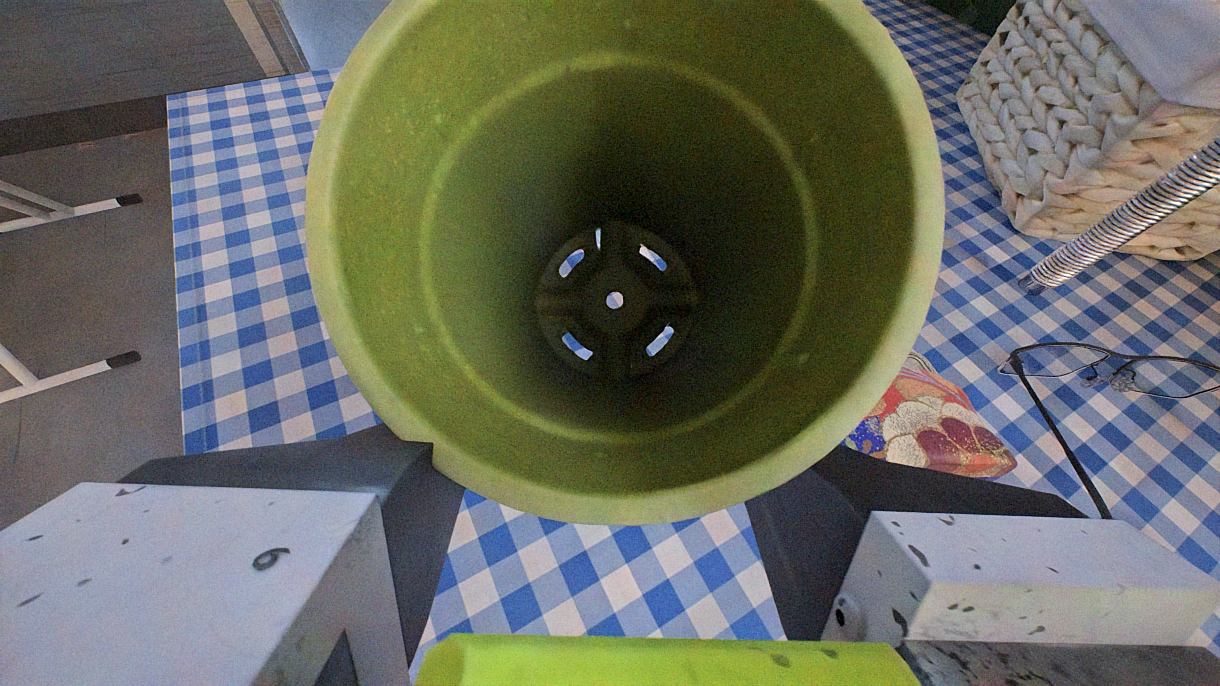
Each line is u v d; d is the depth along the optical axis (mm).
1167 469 241
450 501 87
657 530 205
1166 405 263
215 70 1416
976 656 50
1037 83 338
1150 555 54
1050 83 329
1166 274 327
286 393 229
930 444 198
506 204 136
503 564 193
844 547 63
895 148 78
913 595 50
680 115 118
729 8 89
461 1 84
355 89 80
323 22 1927
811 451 73
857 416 73
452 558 193
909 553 52
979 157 394
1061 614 51
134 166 1357
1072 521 59
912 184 76
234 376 232
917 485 68
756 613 190
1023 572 50
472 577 190
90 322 1057
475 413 90
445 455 75
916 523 56
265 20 1376
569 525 204
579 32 100
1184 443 250
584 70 108
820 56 84
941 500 65
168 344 1040
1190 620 51
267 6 1353
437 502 79
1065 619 51
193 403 222
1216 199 286
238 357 238
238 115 352
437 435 76
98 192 1288
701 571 197
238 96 366
